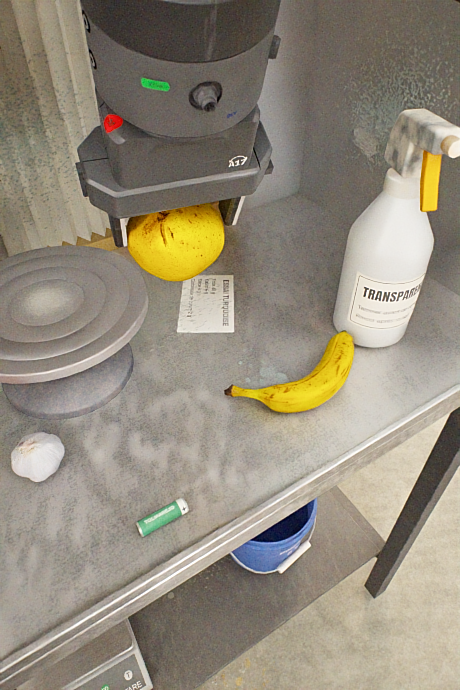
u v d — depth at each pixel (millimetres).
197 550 428
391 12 627
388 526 1387
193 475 500
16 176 661
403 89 655
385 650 1168
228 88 218
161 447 525
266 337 647
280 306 692
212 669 961
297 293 713
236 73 213
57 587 424
